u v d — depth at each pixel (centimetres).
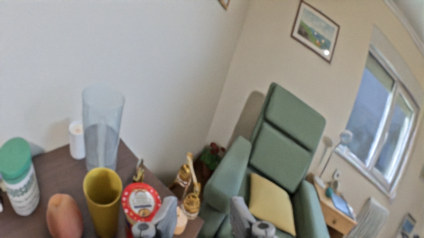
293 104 110.7
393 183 92.5
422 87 55.3
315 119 104.3
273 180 118.9
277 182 117.1
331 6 112.8
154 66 63.2
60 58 26.2
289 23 136.1
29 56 17.6
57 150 29.6
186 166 33.3
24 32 14.7
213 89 146.2
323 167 137.3
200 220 38.1
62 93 29.6
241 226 10.5
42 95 23.7
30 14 14.8
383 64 95.6
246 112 167.6
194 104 118.2
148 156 83.8
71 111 33.9
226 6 100.0
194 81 103.9
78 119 37.0
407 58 68.3
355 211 119.5
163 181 115.9
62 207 15.9
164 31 60.3
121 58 46.0
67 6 23.2
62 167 27.5
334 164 131.2
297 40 134.0
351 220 86.8
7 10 8.6
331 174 133.5
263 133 120.4
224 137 181.8
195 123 135.3
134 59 51.6
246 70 161.7
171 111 90.6
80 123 34.9
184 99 100.3
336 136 128.1
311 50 130.0
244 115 168.9
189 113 115.8
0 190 9.5
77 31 28.4
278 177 116.1
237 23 139.1
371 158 113.5
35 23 16.8
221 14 101.7
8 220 8.5
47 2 17.9
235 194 70.4
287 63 143.0
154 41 57.5
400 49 73.6
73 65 30.6
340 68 118.7
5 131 13.8
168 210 12.3
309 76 135.0
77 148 31.7
